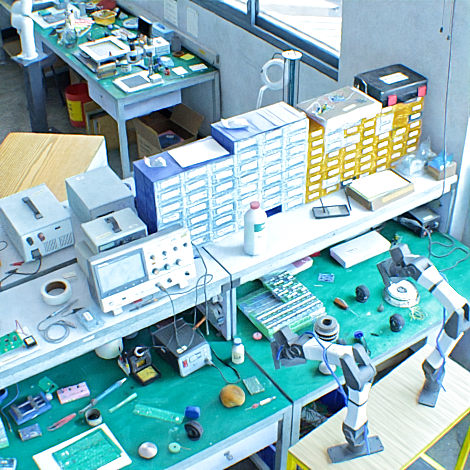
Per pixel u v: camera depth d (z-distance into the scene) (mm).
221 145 2927
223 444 2679
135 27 5834
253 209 2867
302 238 3053
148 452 2582
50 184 4024
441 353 2706
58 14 6090
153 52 4963
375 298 3250
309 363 2951
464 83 3217
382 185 3260
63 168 4152
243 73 4987
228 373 2925
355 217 3166
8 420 2708
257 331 3097
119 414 2756
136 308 2714
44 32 5863
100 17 5858
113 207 3023
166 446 2639
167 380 2896
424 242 3561
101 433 2678
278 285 3246
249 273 2934
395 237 3565
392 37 3506
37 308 2724
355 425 2539
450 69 3259
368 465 2600
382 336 3064
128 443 2648
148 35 4821
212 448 2653
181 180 2785
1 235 3070
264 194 3115
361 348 2444
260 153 2936
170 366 2955
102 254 2643
